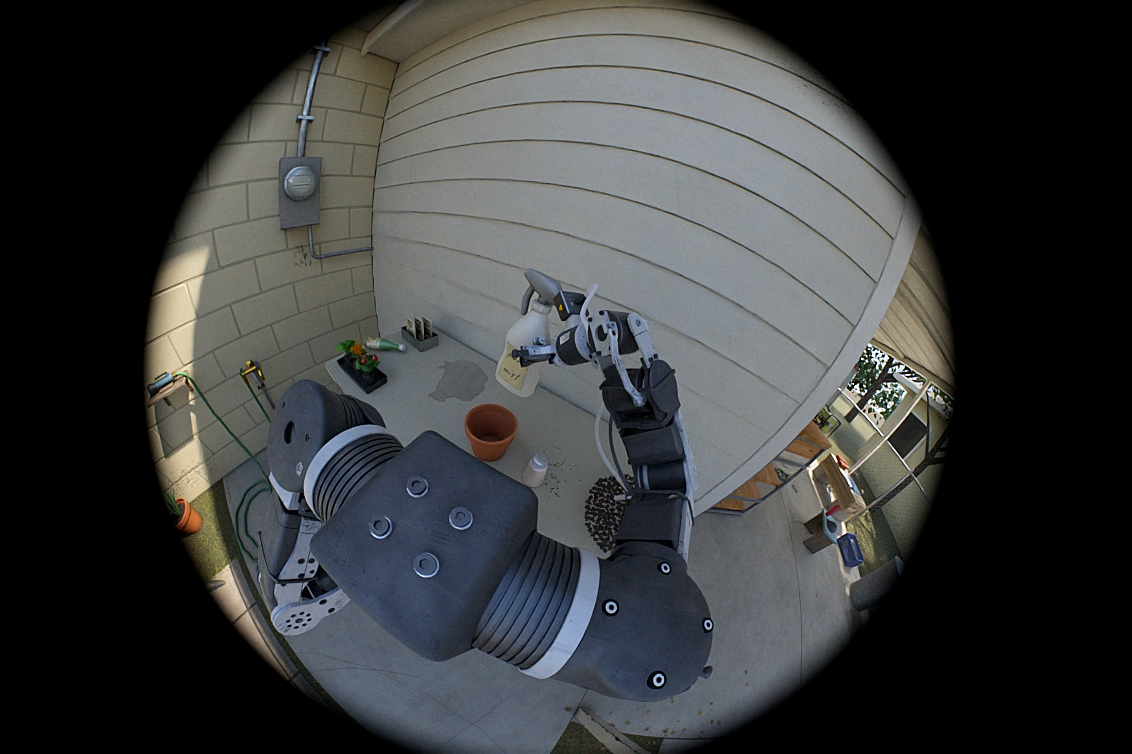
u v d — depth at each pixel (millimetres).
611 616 82
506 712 293
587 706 342
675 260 519
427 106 538
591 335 279
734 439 633
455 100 493
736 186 349
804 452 911
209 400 411
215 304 365
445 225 805
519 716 283
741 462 650
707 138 316
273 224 503
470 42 309
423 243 909
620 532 178
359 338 1365
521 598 84
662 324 619
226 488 455
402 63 403
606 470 653
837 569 706
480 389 811
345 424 144
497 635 69
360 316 1299
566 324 331
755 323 477
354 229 953
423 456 120
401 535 80
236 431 594
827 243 273
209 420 412
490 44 308
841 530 1087
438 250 884
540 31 246
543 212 619
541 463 504
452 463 123
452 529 92
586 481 607
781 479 1741
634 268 586
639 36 188
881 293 204
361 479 108
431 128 596
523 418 751
